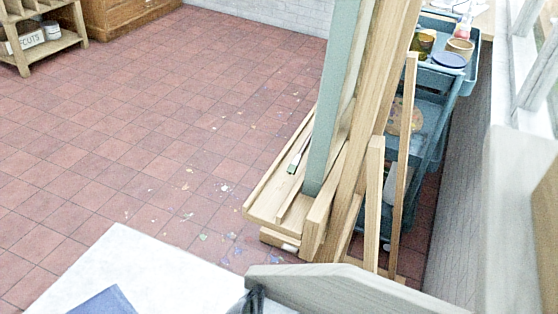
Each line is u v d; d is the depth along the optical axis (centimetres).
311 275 47.8
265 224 79.0
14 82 251.7
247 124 239.9
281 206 78.7
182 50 306.3
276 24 357.6
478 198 122.1
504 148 28.6
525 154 28.3
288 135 235.2
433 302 43.6
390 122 165.8
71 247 162.9
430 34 145.3
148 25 335.9
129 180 195.2
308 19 343.5
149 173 200.2
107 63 280.8
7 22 234.7
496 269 20.3
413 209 173.5
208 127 234.1
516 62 149.6
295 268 49.9
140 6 321.2
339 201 78.5
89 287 53.2
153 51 300.8
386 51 59.0
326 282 47.4
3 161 197.2
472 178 140.2
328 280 47.0
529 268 20.6
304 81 286.3
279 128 239.7
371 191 74.7
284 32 349.9
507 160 27.5
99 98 246.8
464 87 122.4
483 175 28.1
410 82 102.5
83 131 220.8
